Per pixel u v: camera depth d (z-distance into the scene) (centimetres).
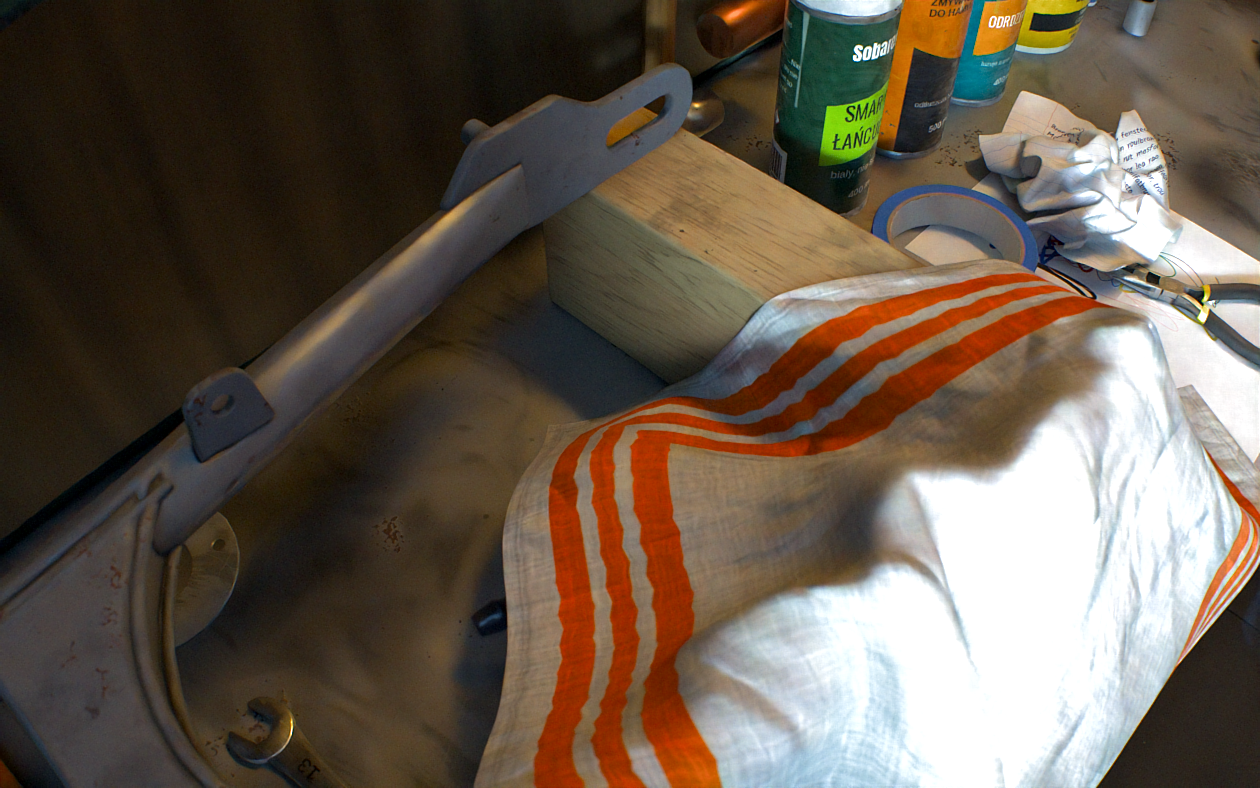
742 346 46.3
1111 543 34.4
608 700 32.4
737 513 38.2
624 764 27.5
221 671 43.6
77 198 39.2
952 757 28.8
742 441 45.4
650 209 47.1
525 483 44.6
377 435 51.9
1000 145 63.1
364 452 51.2
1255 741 125.5
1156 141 68.2
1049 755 35.8
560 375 54.3
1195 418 52.4
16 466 43.8
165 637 32.1
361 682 43.5
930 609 27.7
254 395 34.2
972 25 64.9
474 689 43.4
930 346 40.5
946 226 61.8
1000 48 66.2
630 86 45.9
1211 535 42.5
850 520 31.8
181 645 44.3
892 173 65.0
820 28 51.7
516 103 56.7
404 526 48.5
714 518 38.6
